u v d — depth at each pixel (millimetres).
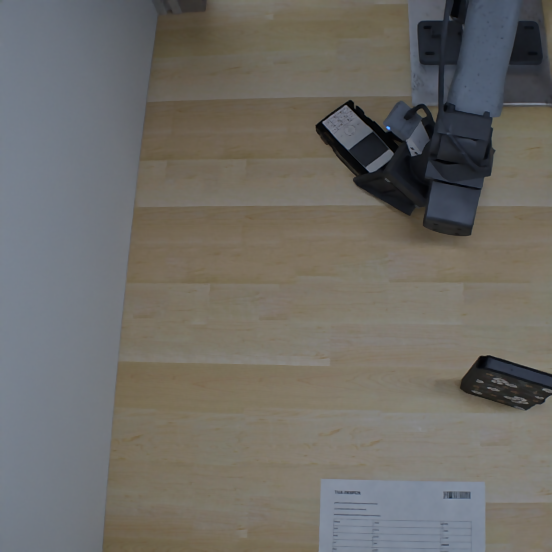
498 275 991
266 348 995
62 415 819
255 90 1115
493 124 1057
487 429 933
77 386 864
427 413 947
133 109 1066
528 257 993
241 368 991
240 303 1018
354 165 1036
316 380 975
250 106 1108
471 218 848
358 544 908
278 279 1022
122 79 1013
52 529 783
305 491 935
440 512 908
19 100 703
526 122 1053
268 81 1118
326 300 1006
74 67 840
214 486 948
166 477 958
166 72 1143
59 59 796
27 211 729
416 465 929
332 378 974
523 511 897
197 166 1087
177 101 1124
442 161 846
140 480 960
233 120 1104
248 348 998
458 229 871
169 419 981
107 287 969
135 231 1067
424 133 923
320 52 1124
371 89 1095
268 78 1119
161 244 1056
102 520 941
